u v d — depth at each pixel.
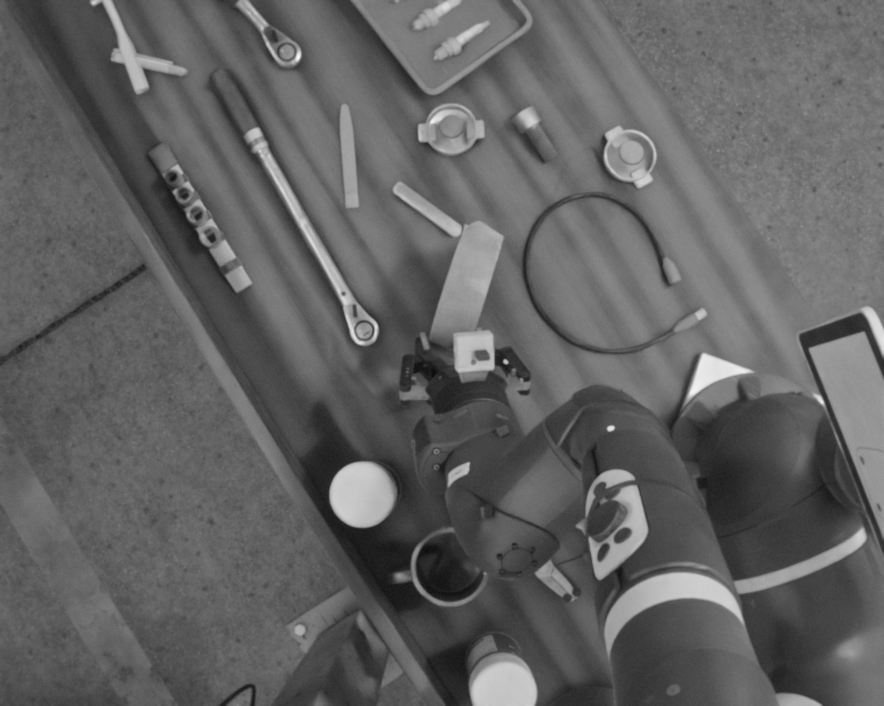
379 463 1.283
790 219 2.271
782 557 0.947
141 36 1.394
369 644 1.999
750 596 0.967
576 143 1.383
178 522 2.209
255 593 2.197
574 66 1.393
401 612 1.330
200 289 1.364
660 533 0.755
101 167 1.256
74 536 2.205
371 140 1.383
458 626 1.329
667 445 0.884
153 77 1.389
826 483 0.968
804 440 0.996
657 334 1.362
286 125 1.384
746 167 2.281
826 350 0.891
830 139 2.287
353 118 1.385
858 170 2.282
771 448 0.985
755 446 0.989
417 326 1.362
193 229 1.371
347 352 1.358
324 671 1.555
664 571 0.723
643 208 1.376
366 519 1.141
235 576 2.200
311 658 1.834
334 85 1.389
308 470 1.345
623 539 0.762
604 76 1.392
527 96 1.389
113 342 2.241
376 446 1.348
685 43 2.305
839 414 0.914
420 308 1.364
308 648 2.180
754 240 1.373
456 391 1.137
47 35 1.394
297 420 1.350
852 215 2.273
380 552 1.336
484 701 1.125
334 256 1.369
